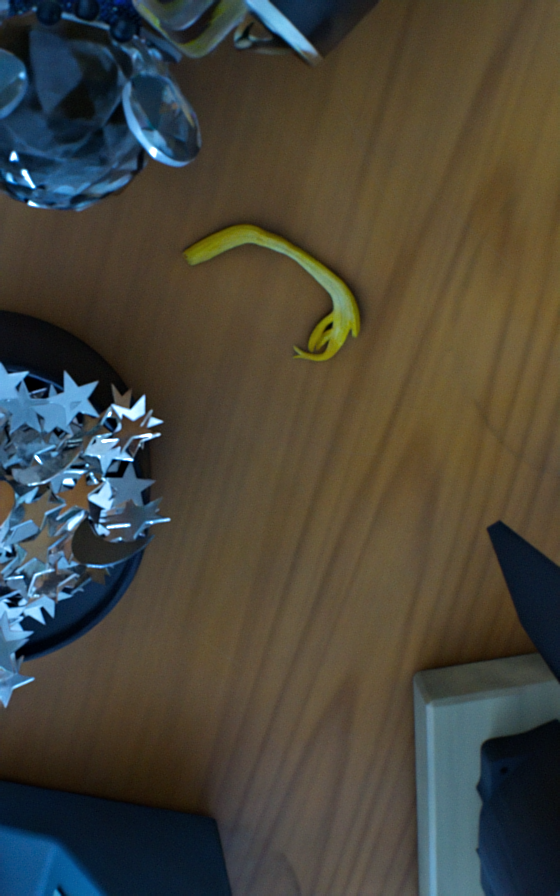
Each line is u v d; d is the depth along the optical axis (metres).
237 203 0.346
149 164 0.340
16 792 0.405
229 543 0.385
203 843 0.407
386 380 0.369
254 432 0.372
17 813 0.397
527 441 0.379
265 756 0.416
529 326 0.365
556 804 0.370
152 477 0.375
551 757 0.384
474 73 0.336
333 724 0.413
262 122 0.338
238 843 0.429
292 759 0.417
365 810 0.428
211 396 0.367
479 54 0.334
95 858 0.388
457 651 0.406
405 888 0.442
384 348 0.365
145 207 0.345
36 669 0.398
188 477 0.376
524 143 0.344
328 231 0.351
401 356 0.366
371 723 0.414
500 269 0.358
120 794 0.418
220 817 0.424
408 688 0.410
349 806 0.426
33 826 0.394
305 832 0.429
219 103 0.335
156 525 0.381
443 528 0.388
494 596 0.399
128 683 0.402
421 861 0.430
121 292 0.353
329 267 0.355
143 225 0.346
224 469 0.376
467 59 0.334
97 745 0.410
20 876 0.396
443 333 0.364
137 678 0.401
